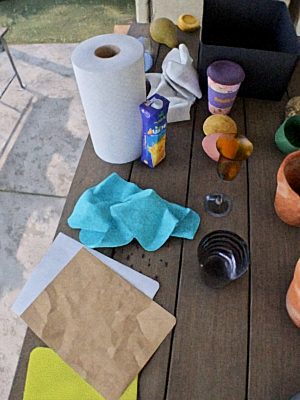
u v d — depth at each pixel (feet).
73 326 1.574
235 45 2.722
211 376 1.427
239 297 1.635
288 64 2.122
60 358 1.484
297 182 1.892
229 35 2.822
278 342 1.495
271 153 2.164
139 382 1.425
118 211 1.780
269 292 1.640
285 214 1.779
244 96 2.472
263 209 1.922
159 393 1.395
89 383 1.414
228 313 1.592
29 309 1.626
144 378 1.435
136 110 1.821
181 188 2.028
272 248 1.778
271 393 1.366
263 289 1.651
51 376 1.437
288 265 1.717
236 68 2.111
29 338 1.548
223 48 2.108
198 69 2.745
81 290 1.679
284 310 1.582
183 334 1.545
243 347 1.494
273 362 1.444
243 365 1.446
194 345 1.512
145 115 1.709
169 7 3.758
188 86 2.369
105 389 1.396
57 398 1.380
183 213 1.876
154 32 2.834
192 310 1.610
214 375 1.429
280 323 1.547
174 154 2.184
